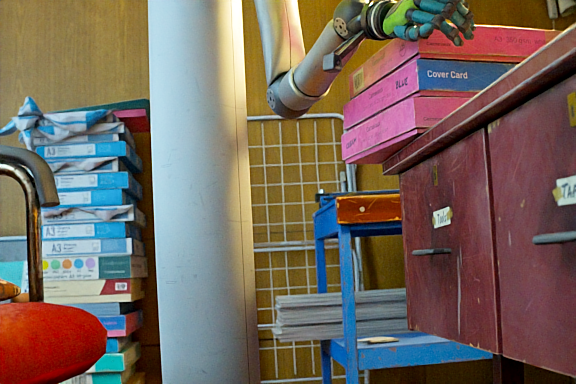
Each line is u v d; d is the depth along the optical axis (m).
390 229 2.539
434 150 1.107
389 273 2.877
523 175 0.779
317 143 2.902
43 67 2.858
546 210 0.723
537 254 0.750
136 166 2.661
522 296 0.795
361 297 2.274
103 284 2.361
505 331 0.850
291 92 1.399
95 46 2.878
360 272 2.794
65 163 2.368
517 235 0.804
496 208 0.867
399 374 2.845
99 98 2.862
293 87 1.386
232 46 1.133
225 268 1.084
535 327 0.760
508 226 0.830
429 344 1.963
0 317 0.689
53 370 0.716
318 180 2.854
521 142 0.779
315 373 2.826
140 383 2.604
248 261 1.119
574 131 0.651
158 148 1.118
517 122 0.787
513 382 1.272
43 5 2.879
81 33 2.879
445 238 1.084
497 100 0.783
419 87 1.108
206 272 1.076
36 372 0.679
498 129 0.846
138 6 2.903
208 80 1.102
